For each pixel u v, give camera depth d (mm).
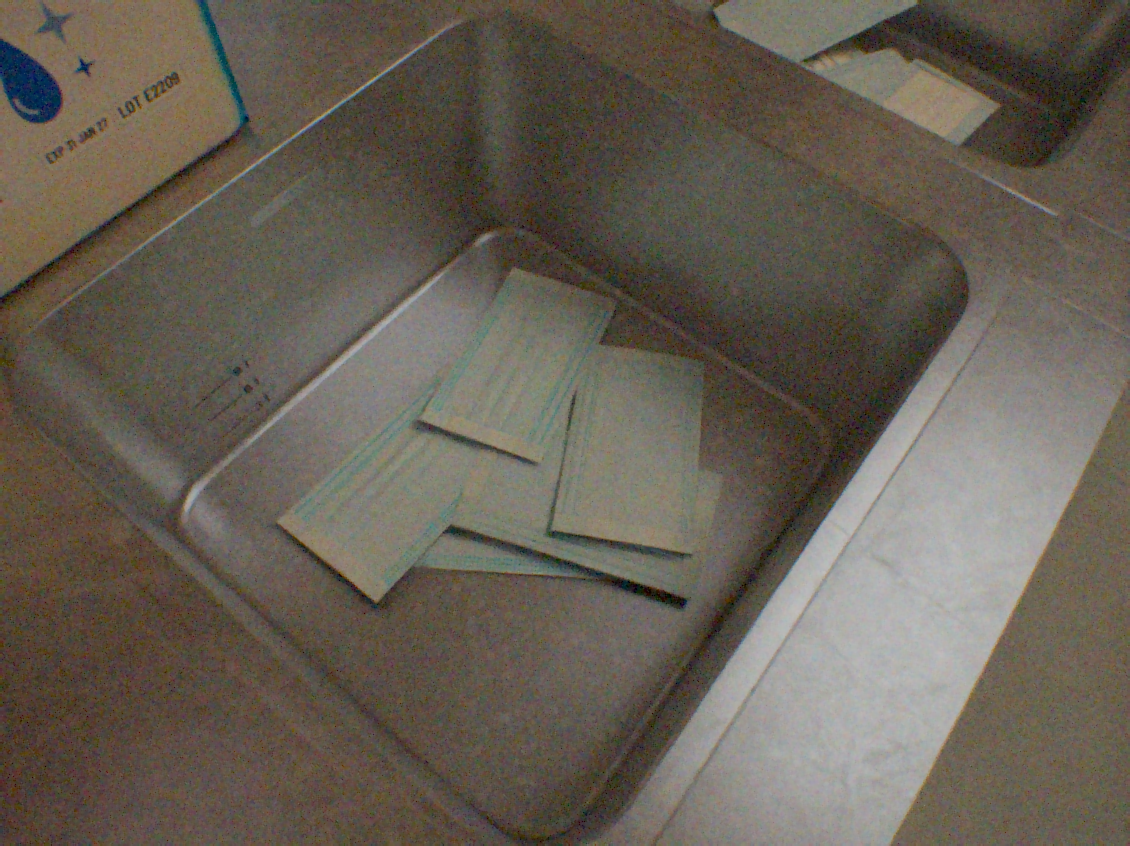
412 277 675
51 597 350
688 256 613
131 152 436
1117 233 478
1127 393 1501
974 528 382
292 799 315
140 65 411
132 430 515
